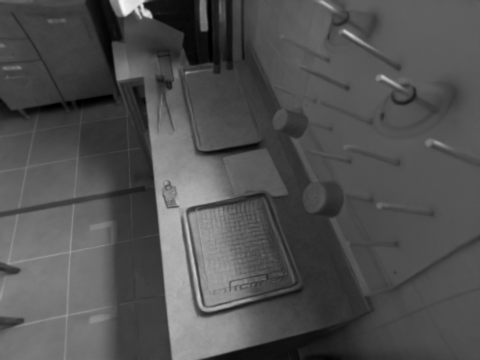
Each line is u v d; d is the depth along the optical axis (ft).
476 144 1.339
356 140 2.297
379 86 1.918
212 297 2.873
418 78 1.587
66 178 7.263
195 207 3.356
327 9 1.702
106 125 8.276
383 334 2.455
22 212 6.720
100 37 7.156
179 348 2.640
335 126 2.569
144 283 5.884
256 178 3.662
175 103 4.423
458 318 1.670
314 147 2.989
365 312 2.582
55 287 5.805
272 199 3.512
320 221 3.188
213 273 3.001
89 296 5.727
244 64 4.982
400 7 1.620
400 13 1.626
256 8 4.171
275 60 3.824
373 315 2.569
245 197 3.443
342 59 2.275
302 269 3.051
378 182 2.121
